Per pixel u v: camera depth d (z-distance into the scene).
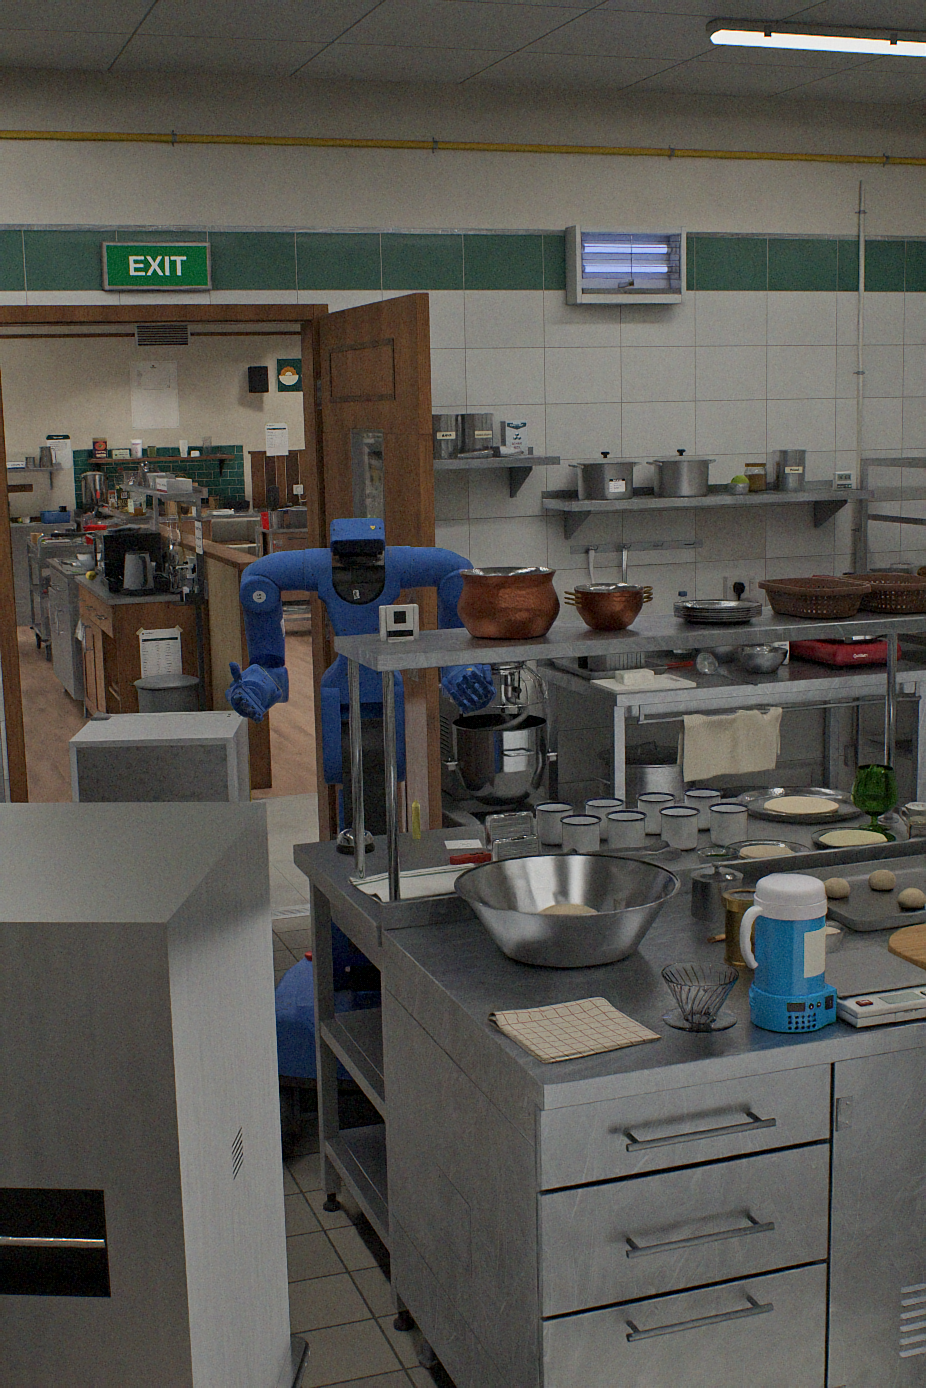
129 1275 2.179
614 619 3.360
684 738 5.703
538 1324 2.506
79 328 15.144
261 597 3.974
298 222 5.749
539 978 2.845
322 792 6.168
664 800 3.755
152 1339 2.192
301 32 5.002
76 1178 2.161
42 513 14.962
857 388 6.536
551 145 5.972
